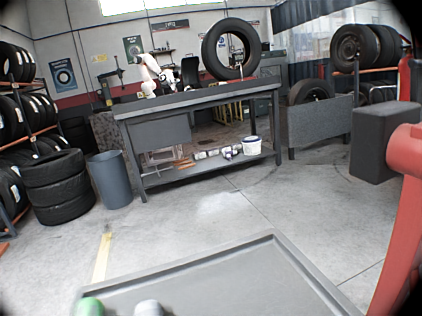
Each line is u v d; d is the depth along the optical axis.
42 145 2.802
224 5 5.015
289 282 0.243
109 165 1.955
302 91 2.352
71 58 4.544
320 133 2.446
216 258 0.296
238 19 2.047
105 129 3.666
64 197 1.949
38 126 2.814
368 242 1.165
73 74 4.650
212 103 2.024
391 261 0.442
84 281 1.277
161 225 1.729
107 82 4.705
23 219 2.209
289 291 0.232
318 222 1.429
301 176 2.081
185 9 4.837
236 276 0.266
